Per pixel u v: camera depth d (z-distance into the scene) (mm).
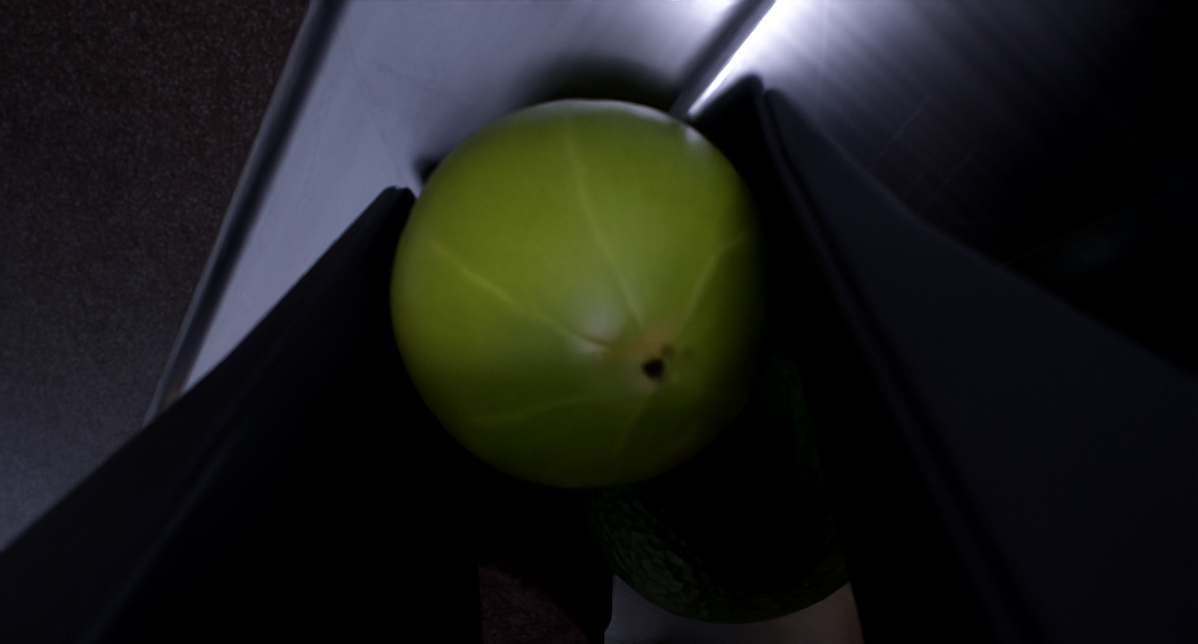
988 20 61
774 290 54
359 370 56
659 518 79
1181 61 63
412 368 53
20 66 939
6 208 1078
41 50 923
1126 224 73
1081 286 77
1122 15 61
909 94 66
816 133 50
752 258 51
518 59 66
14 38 916
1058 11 61
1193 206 71
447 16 64
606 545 88
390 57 66
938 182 71
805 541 77
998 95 65
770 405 78
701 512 76
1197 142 67
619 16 63
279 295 85
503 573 96
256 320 87
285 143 73
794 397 79
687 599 83
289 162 74
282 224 79
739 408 56
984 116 67
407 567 59
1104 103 65
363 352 57
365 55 67
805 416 78
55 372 1292
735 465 75
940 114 67
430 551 63
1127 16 61
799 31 63
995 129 67
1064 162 69
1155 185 70
